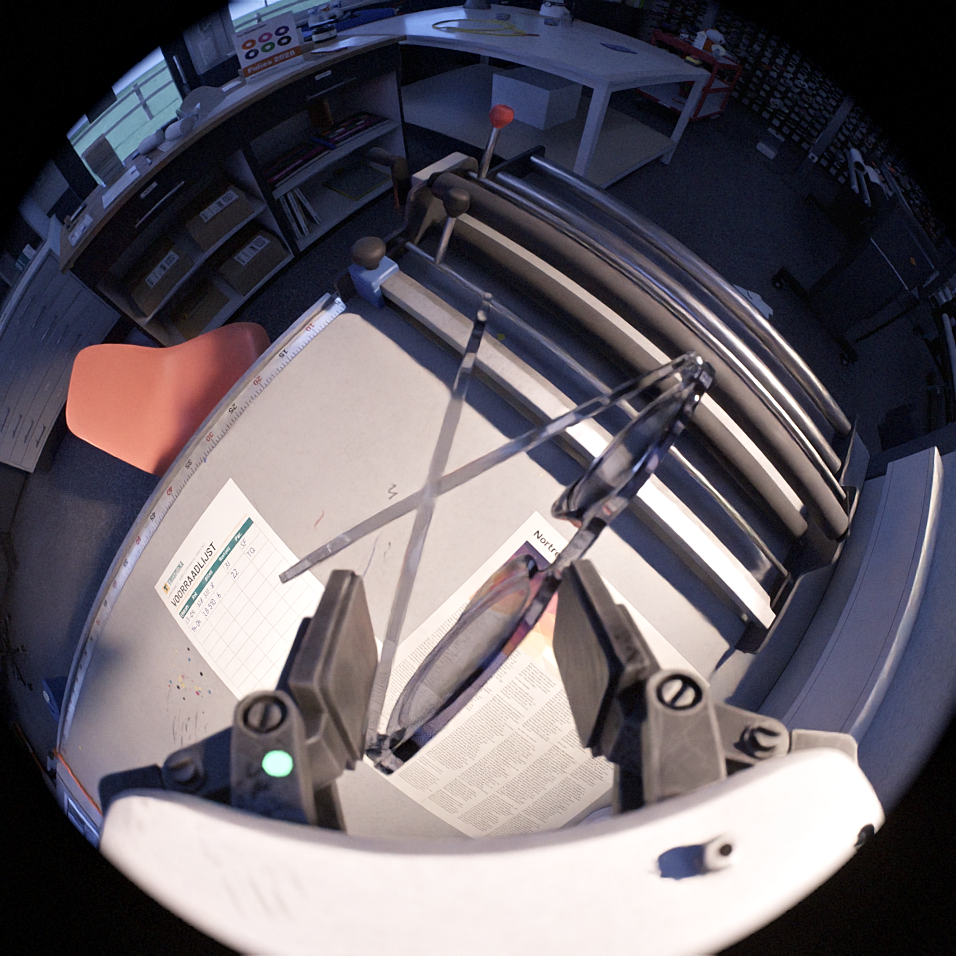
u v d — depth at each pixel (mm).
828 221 1886
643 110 1972
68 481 1308
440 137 1752
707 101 1856
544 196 483
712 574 401
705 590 432
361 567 430
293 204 1240
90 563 1238
